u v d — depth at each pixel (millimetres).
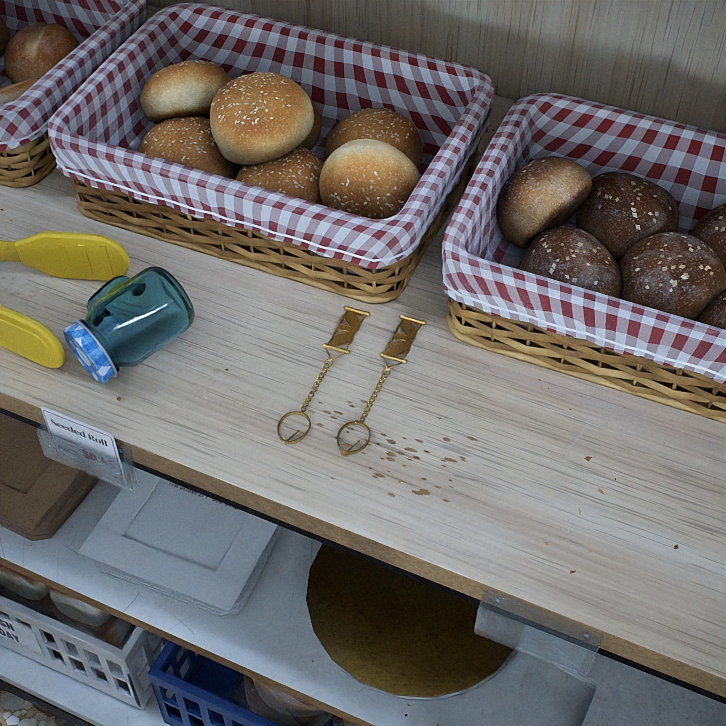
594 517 727
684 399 785
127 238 913
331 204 857
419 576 745
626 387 794
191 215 858
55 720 1555
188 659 1340
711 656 659
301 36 970
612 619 676
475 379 809
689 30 927
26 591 1356
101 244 844
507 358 823
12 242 860
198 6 998
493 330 808
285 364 818
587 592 689
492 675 1011
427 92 953
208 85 927
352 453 760
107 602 1070
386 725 987
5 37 1066
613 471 753
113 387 802
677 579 695
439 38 1041
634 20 942
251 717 1199
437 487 742
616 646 676
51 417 776
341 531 724
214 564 1057
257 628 1052
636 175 913
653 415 787
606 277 807
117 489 1161
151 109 937
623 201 856
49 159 961
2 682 1408
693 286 792
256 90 873
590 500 736
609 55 976
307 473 750
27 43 1002
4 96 921
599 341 764
